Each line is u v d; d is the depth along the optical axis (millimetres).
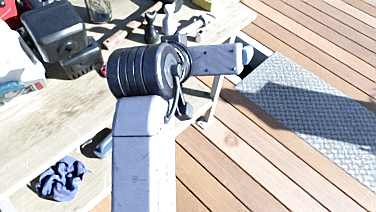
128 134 299
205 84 1840
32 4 603
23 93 693
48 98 752
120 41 893
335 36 2196
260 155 1572
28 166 643
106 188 1162
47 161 653
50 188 1122
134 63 304
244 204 1412
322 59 2040
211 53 395
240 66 396
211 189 1442
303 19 2292
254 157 1559
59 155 667
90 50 718
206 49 396
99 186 1164
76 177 1172
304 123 1704
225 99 1778
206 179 1471
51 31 570
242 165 1528
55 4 593
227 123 1675
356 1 2487
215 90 1388
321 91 1858
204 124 1652
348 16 2354
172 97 325
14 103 711
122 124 303
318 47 2110
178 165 1505
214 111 1718
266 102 1777
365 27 2284
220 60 394
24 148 667
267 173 1511
